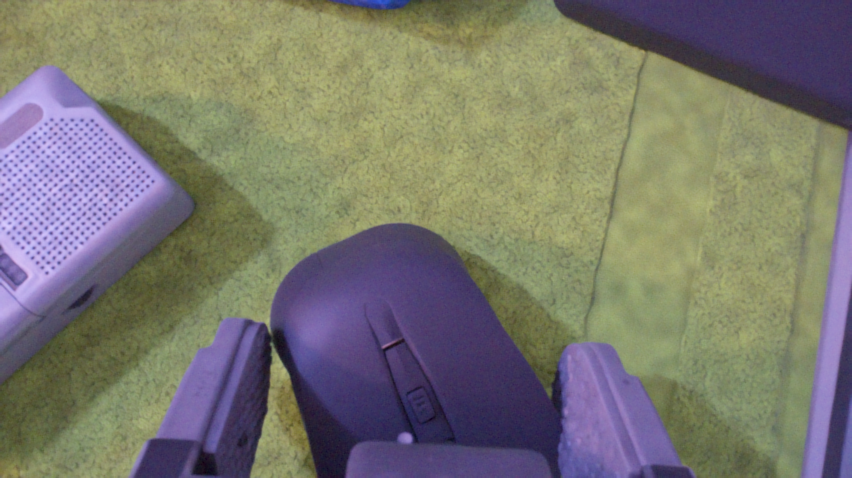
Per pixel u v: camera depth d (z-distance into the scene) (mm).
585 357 155
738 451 195
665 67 217
